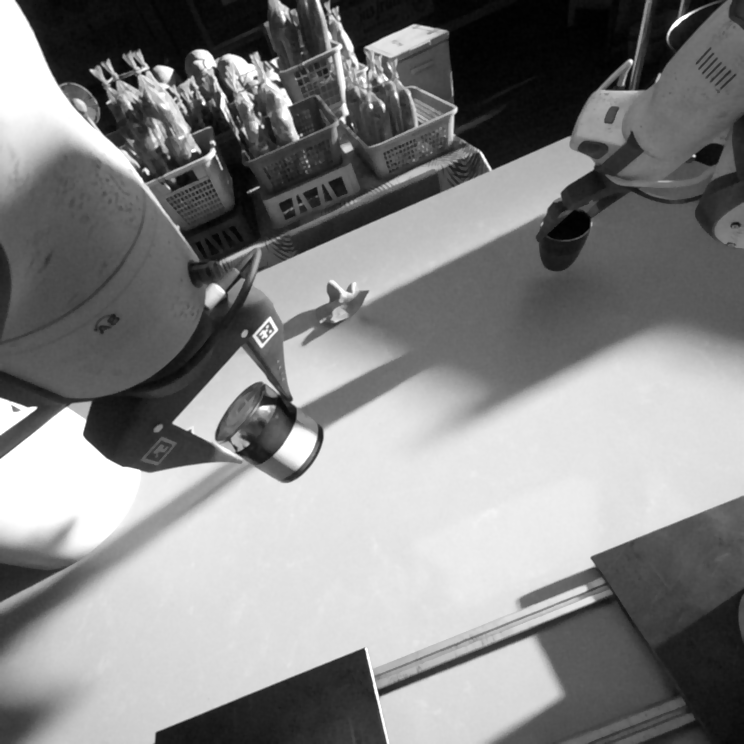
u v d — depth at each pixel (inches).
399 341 31.76
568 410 23.85
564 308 28.90
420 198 48.18
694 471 19.83
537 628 17.74
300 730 17.12
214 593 23.16
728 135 15.14
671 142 15.30
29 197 3.62
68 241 4.06
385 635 19.30
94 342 4.88
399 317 33.55
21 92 3.30
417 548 21.43
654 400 22.68
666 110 14.39
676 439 21.02
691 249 28.87
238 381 34.49
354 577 21.44
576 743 14.67
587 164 39.71
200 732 18.16
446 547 21.03
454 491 22.81
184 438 9.80
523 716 16.10
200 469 29.47
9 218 3.50
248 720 17.91
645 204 33.40
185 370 7.00
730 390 21.79
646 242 30.62
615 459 21.29
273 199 46.71
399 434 26.32
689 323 25.12
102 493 26.99
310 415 29.63
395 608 19.91
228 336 8.67
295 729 17.20
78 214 4.08
